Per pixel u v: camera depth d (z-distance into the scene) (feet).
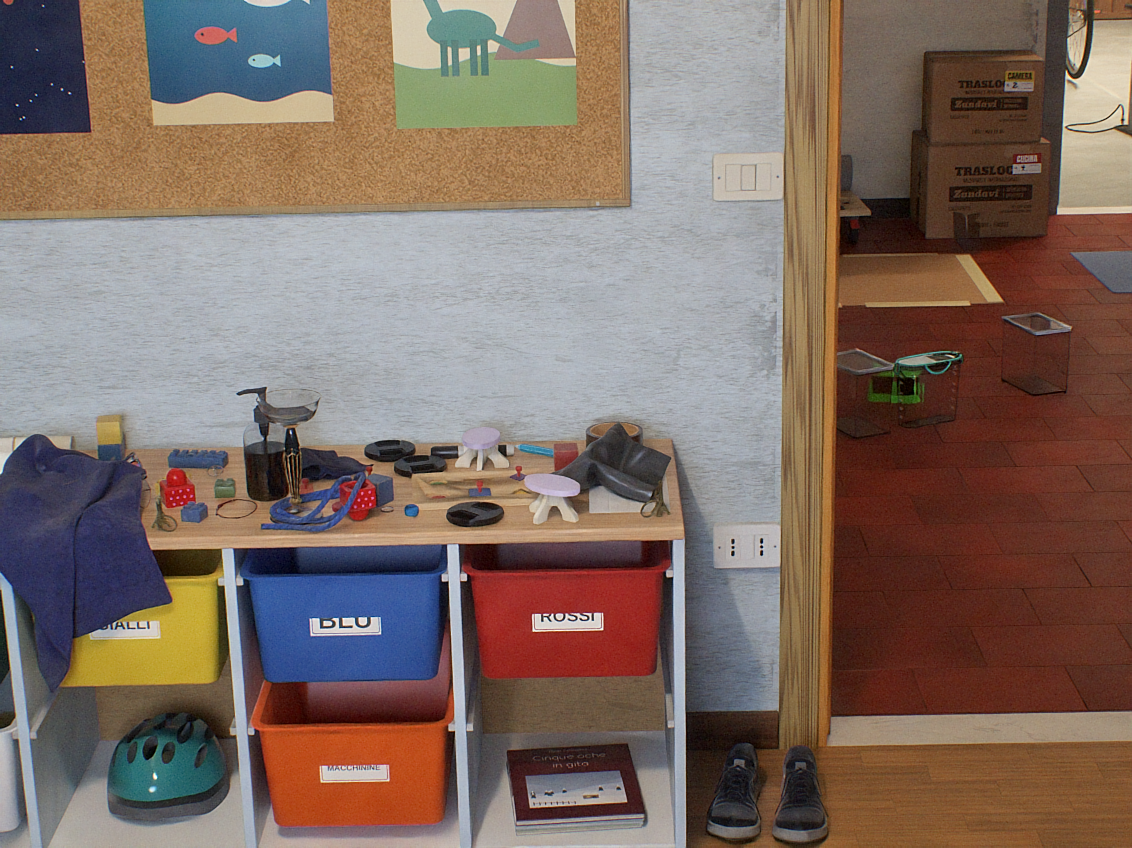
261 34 10.901
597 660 10.524
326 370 11.516
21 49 10.935
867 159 26.052
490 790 11.443
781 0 10.867
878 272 23.460
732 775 11.371
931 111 24.781
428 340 11.457
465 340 11.456
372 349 11.476
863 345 20.572
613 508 10.489
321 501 10.301
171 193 11.173
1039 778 11.757
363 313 11.413
